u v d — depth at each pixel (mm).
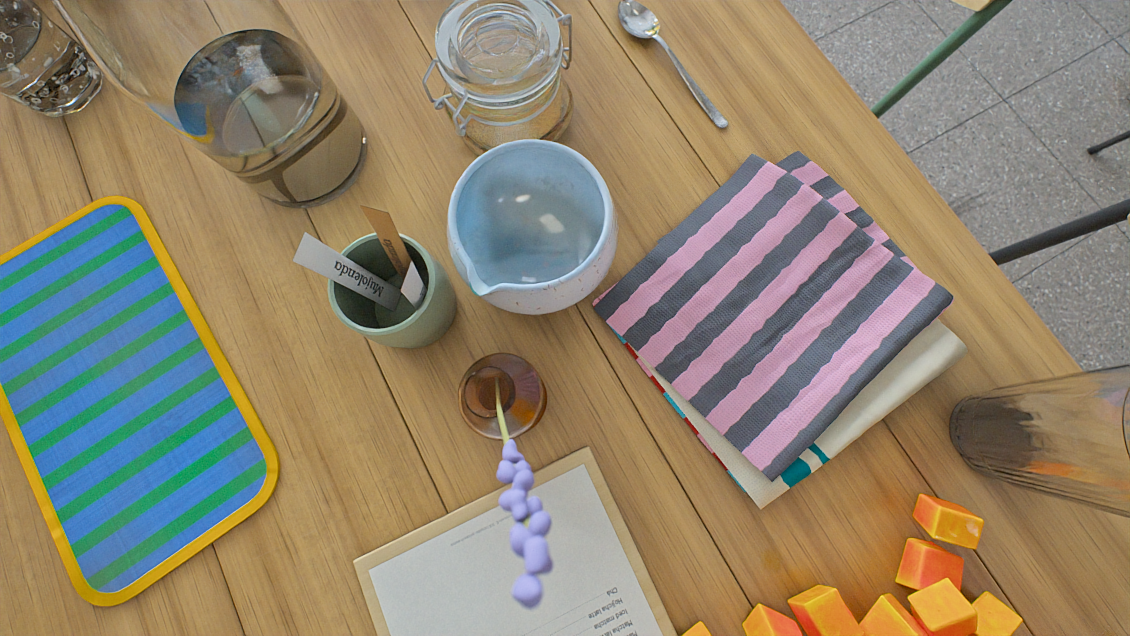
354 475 294
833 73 359
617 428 299
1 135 353
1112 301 1070
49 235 331
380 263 299
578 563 277
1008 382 304
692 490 290
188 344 312
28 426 300
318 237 332
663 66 362
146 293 320
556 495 286
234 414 301
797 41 366
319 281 324
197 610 277
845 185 337
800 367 293
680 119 351
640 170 341
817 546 282
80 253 328
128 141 351
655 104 354
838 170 340
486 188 309
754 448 286
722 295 305
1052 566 278
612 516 283
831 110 351
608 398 304
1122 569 278
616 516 283
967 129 1176
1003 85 1205
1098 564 278
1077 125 1176
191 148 349
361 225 333
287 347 313
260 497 289
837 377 286
